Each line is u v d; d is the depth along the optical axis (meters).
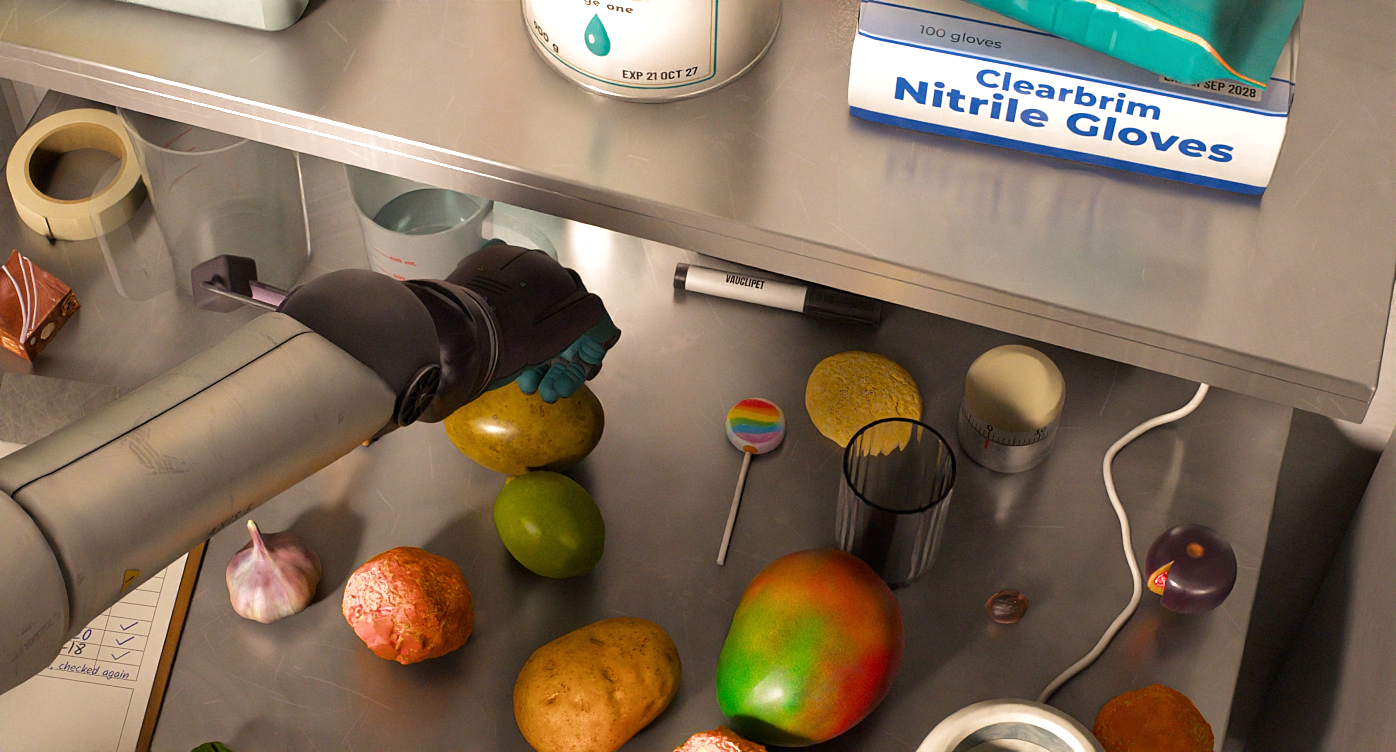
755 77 1.142
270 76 1.141
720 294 1.579
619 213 1.115
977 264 1.082
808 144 1.119
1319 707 1.492
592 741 1.356
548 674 1.357
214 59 1.147
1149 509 1.500
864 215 1.097
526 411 1.456
